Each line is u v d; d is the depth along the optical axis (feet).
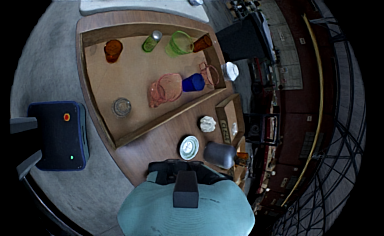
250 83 11.149
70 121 1.292
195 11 1.406
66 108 1.211
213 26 6.010
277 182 20.757
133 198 0.191
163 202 0.165
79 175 1.754
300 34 6.601
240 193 0.217
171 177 0.509
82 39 0.375
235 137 2.299
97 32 0.445
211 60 1.510
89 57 0.559
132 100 0.888
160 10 1.004
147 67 0.959
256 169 12.882
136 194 0.205
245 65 10.209
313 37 2.471
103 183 2.274
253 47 3.929
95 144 2.252
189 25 1.321
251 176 12.614
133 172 0.900
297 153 14.835
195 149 1.402
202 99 1.212
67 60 1.379
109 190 2.368
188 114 1.368
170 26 0.873
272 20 8.833
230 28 4.027
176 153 1.258
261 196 13.525
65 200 1.067
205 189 0.217
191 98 1.376
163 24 0.792
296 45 8.273
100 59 0.636
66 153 1.169
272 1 6.102
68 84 1.578
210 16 5.837
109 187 2.389
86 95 0.607
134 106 0.905
